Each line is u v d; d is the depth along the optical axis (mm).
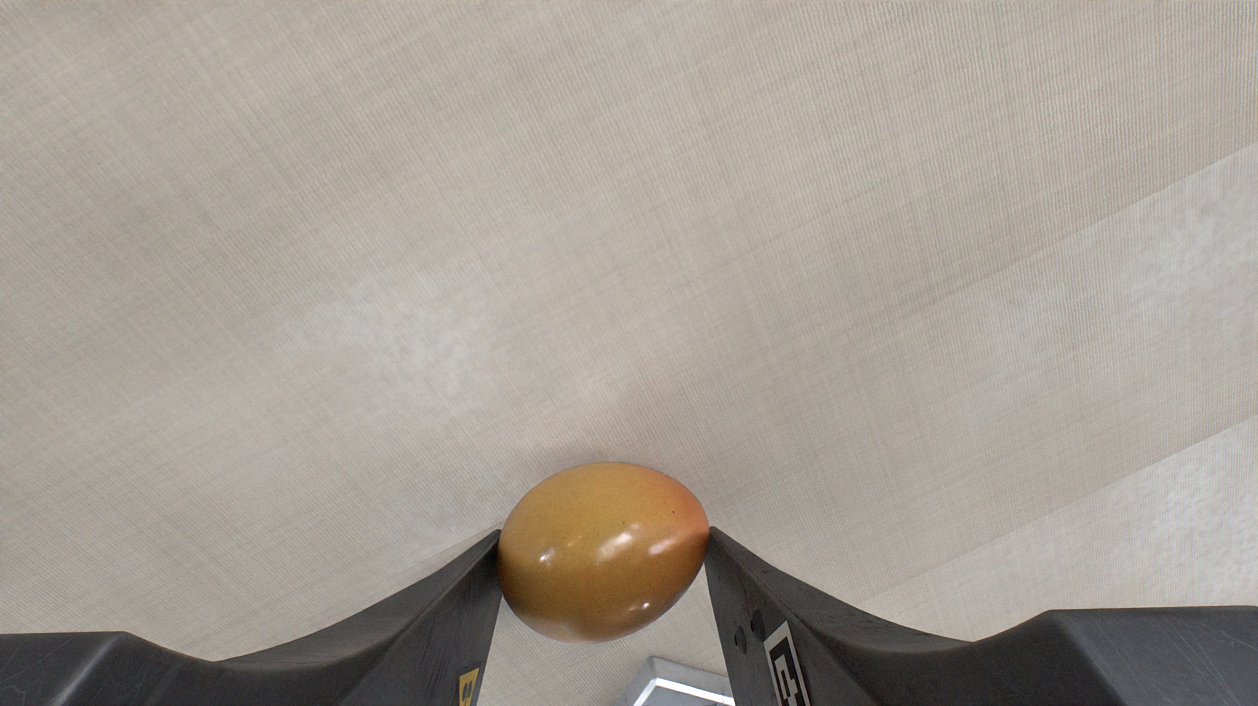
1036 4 122
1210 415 179
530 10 108
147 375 124
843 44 119
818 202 132
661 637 180
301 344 126
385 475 143
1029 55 126
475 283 127
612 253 129
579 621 112
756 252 134
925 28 120
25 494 130
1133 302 157
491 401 139
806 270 138
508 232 124
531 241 125
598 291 132
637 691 177
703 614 179
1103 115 134
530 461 147
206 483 136
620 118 118
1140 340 162
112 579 142
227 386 128
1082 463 178
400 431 138
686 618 179
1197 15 128
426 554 154
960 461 170
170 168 109
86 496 133
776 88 120
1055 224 143
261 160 111
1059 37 125
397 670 74
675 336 140
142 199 111
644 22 112
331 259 120
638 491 123
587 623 113
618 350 139
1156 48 130
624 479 126
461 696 104
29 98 102
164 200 111
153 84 104
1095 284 152
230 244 116
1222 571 212
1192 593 214
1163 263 153
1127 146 138
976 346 155
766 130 124
